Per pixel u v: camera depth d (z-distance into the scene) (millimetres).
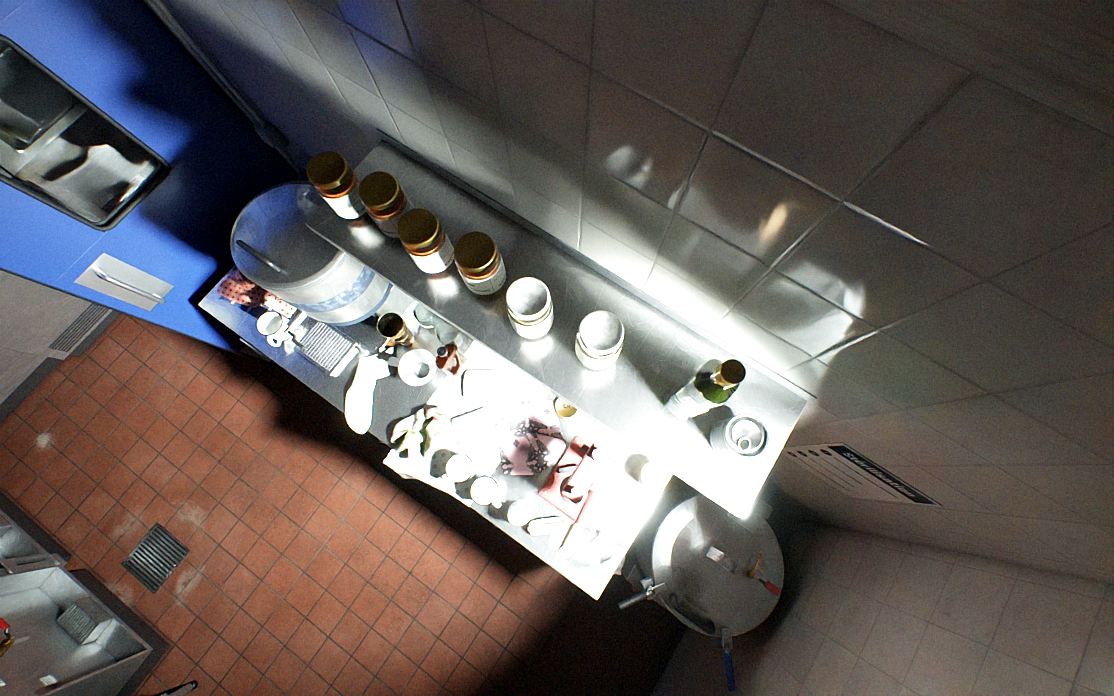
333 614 2201
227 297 1672
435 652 2157
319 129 1208
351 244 932
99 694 1880
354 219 947
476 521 2305
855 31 318
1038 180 329
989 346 485
